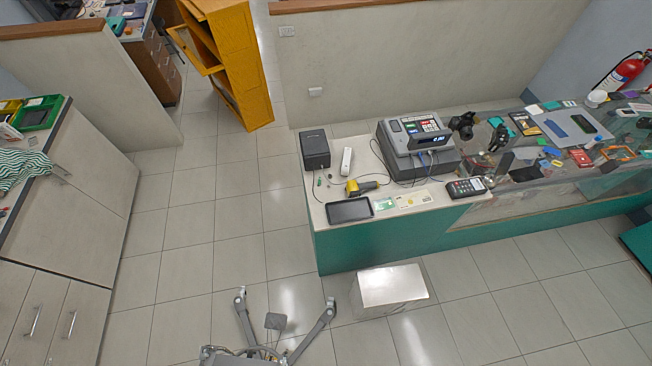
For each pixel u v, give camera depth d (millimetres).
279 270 1979
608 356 1689
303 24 1917
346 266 1781
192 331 1759
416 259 2027
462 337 1744
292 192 2352
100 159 1932
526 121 1477
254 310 1830
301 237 2122
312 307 1841
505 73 2713
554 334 1755
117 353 1691
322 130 1364
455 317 1809
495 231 1796
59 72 1859
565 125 1476
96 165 1883
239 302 1758
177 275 1957
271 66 3378
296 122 2701
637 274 1969
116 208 2011
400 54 2283
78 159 1735
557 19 2304
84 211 1712
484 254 2049
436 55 2365
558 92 2613
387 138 1349
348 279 1944
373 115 2839
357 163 1394
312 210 1086
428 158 1279
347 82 2416
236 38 2008
